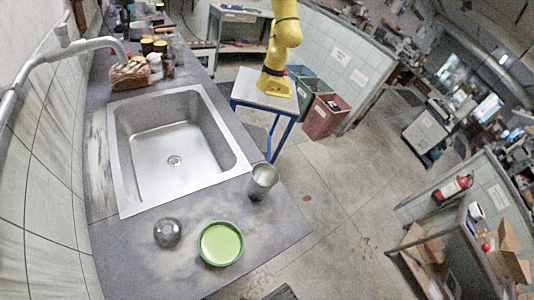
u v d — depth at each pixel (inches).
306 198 62.81
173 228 14.98
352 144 88.58
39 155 8.43
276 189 21.72
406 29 159.68
